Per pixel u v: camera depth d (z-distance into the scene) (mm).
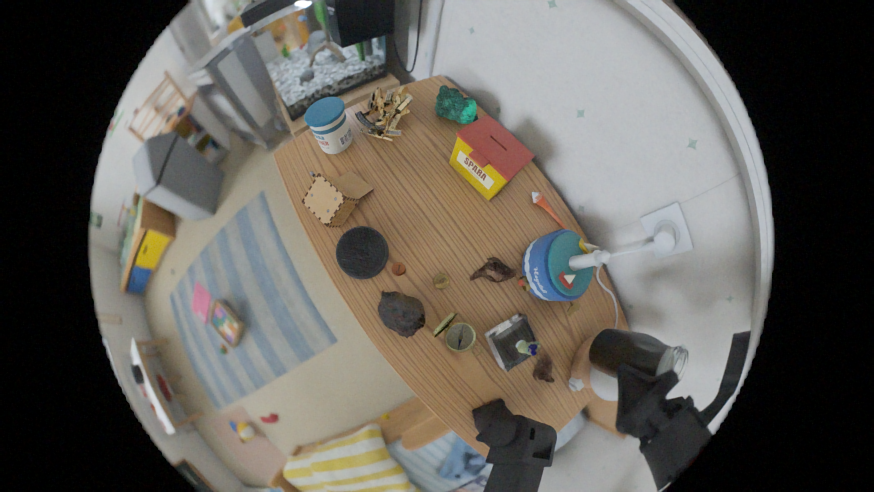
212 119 837
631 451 260
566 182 346
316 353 920
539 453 138
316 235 299
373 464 484
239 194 1048
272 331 908
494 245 326
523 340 258
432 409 260
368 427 646
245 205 1035
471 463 510
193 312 809
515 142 277
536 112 305
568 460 495
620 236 287
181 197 627
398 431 650
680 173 129
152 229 583
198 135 753
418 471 542
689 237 142
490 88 349
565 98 237
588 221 346
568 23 130
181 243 892
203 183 823
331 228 304
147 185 337
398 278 300
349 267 282
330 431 811
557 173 354
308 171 320
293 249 1028
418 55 429
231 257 955
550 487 385
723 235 76
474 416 253
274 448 677
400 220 318
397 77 586
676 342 193
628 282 306
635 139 175
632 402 82
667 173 151
